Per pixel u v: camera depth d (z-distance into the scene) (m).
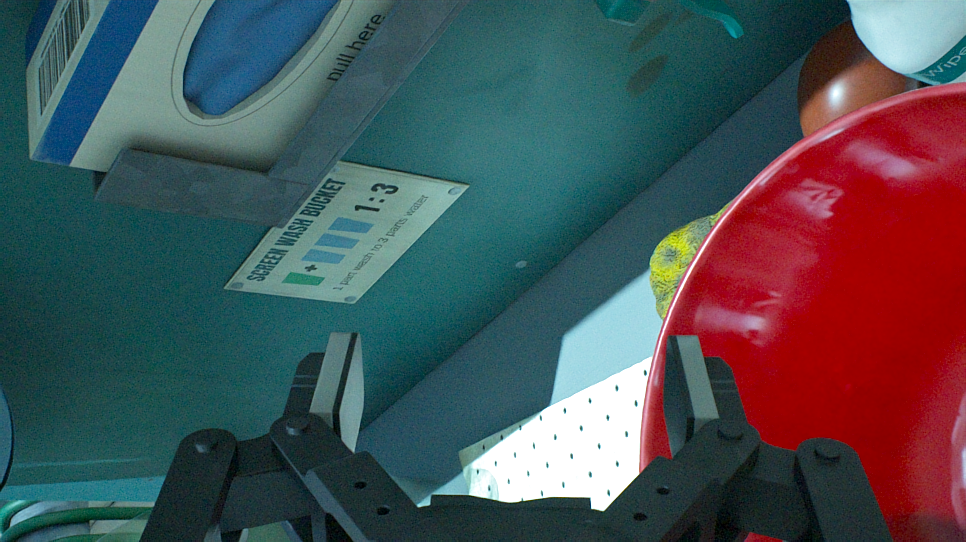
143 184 0.520
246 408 0.957
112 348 0.825
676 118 0.711
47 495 1.036
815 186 0.503
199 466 0.239
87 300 0.762
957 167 0.482
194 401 0.926
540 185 0.747
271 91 0.497
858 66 0.582
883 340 0.560
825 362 0.562
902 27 0.484
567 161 0.729
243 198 0.544
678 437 0.263
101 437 0.951
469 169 0.715
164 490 0.232
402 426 0.995
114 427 0.939
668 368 0.280
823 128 0.473
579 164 0.735
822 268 0.538
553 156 0.721
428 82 0.634
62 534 1.471
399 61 0.481
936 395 0.566
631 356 0.772
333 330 0.866
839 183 0.501
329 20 0.467
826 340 0.558
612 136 0.714
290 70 0.490
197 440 0.244
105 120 0.493
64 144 0.501
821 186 0.503
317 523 0.234
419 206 0.737
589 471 0.783
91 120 0.491
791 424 0.564
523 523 0.221
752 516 0.242
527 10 0.599
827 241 0.528
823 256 0.534
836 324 0.555
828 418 0.567
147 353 0.841
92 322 0.788
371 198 0.719
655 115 0.704
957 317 0.551
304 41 0.480
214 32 0.466
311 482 0.230
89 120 0.491
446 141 0.685
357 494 0.221
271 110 0.508
